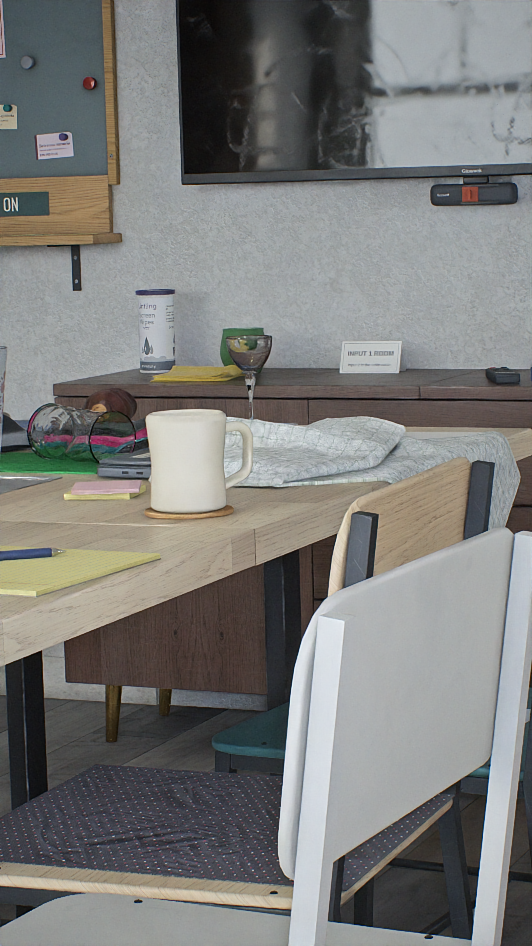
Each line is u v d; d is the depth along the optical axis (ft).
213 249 15.874
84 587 6.726
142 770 8.480
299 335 15.703
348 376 14.809
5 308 16.551
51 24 16.126
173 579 7.223
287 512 8.167
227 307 15.884
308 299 15.647
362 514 6.702
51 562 7.087
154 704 16.423
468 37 14.705
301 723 5.132
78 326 16.342
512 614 6.250
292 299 15.692
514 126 14.657
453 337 15.283
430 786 5.939
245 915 6.751
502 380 13.872
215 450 8.110
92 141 16.109
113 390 11.071
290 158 15.267
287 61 15.196
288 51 15.185
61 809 7.970
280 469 8.885
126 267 16.144
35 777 10.965
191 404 14.563
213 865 7.254
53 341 16.433
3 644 6.252
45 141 16.249
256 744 8.838
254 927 6.638
